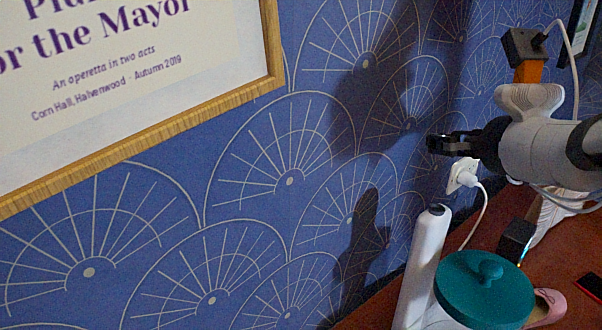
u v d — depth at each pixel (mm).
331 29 504
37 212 347
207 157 454
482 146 501
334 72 538
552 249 971
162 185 428
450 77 757
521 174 446
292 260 640
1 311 355
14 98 276
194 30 352
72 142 318
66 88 299
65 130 311
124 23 309
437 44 682
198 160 447
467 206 1106
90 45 299
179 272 490
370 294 893
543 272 904
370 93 608
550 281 880
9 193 296
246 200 521
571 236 1014
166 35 337
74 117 311
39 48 275
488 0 749
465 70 789
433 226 578
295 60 485
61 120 305
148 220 432
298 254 644
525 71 450
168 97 362
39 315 383
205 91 385
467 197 1077
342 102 572
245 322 622
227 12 367
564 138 379
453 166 919
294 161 553
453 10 677
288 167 550
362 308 817
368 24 546
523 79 454
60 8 274
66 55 289
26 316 374
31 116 289
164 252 463
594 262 931
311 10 471
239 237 538
